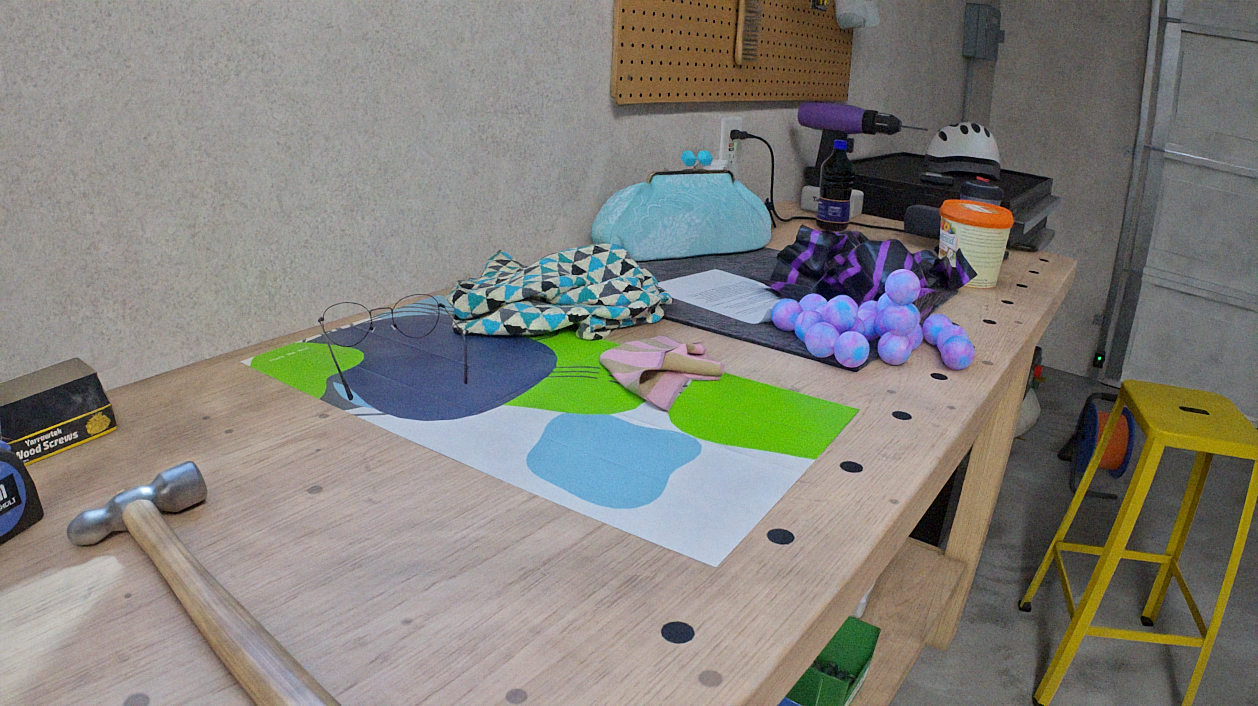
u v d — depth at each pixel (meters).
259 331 0.796
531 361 0.769
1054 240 3.136
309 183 0.799
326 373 0.723
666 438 0.628
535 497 0.539
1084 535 2.037
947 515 1.756
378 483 0.545
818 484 0.567
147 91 0.626
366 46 0.804
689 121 1.335
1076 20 2.793
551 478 0.563
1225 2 2.373
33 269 0.581
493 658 0.389
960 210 1.066
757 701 0.387
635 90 1.159
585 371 0.751
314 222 0.817
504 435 0.622
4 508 0.423
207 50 0.662
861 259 0.991
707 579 0.459
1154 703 1.396
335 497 0.524
